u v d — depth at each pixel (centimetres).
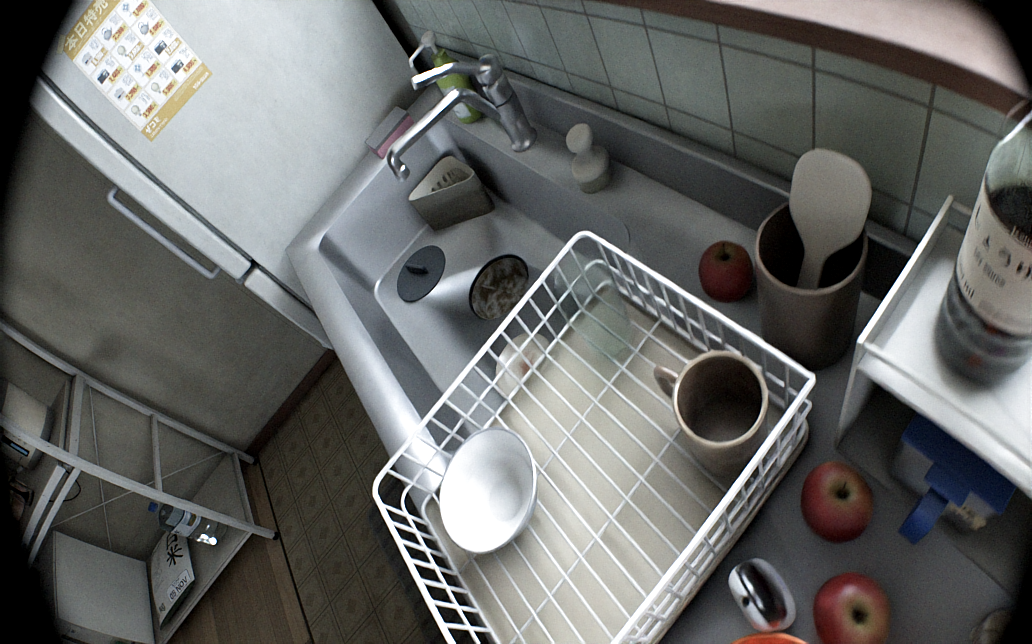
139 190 92.5
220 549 176.5
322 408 206.2
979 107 28.0
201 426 191.0
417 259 116.5
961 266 24.1
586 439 56.5
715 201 61.1
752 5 35.7
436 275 110.8
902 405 42.7
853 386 34.4
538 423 60.3
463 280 106.6
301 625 161.0
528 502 51.9
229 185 103.8
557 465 56.7
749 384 43.2
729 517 40.3
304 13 97.3
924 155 34.6
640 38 52.8
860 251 39.9
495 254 105.6
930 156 34.2
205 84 91.9
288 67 100.4
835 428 45.3
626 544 49.3
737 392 46.6
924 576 36.6
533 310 93.6
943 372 28.8
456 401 92.2
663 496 49.8
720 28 42.8
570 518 53.2
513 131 84.5
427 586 145.7
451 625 43.6
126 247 146.3
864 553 39.7
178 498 152.0
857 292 40.1
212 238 106.5
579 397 59.3
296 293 125.7
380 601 151.6
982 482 30.0
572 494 54.3
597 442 55.7
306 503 185.7
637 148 67.1
